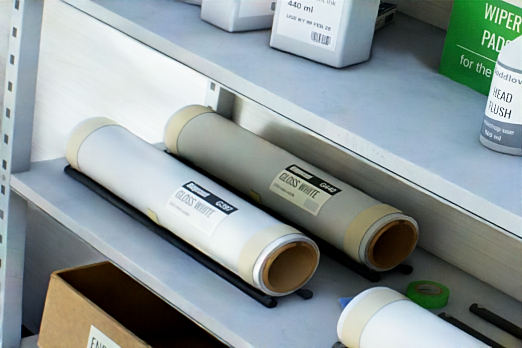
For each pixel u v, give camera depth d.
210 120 2.286
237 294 1.938
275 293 1.930
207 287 1.943
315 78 1.769
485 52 1.793
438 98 1.767
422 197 2.170
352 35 1.809
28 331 3.155
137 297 2.397
